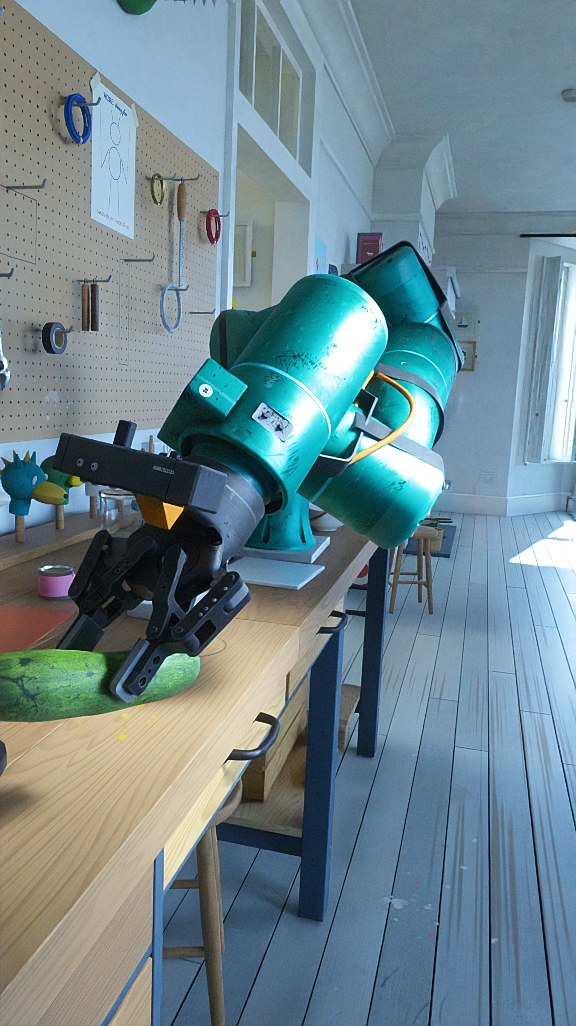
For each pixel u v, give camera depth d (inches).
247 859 76.17
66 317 63.28
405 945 65.29
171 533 21.16
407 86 169.40
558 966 63.65
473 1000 59.68
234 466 21.29
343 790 90.10
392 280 37.40
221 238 99.63
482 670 131.60
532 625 158.98
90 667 18.64
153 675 19.13
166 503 19.57
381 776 93.78
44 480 51.42
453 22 139.37
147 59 75.37
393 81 167.01
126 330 73.87
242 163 119.45
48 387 61.56
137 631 36.81
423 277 38.29
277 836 68.29
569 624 160.90
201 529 20.60
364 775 93.84
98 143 65.80
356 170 185.87
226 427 21.07
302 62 134.63
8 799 21.74
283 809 69.78
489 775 95.37
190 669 21.00
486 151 211.90
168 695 20.57
